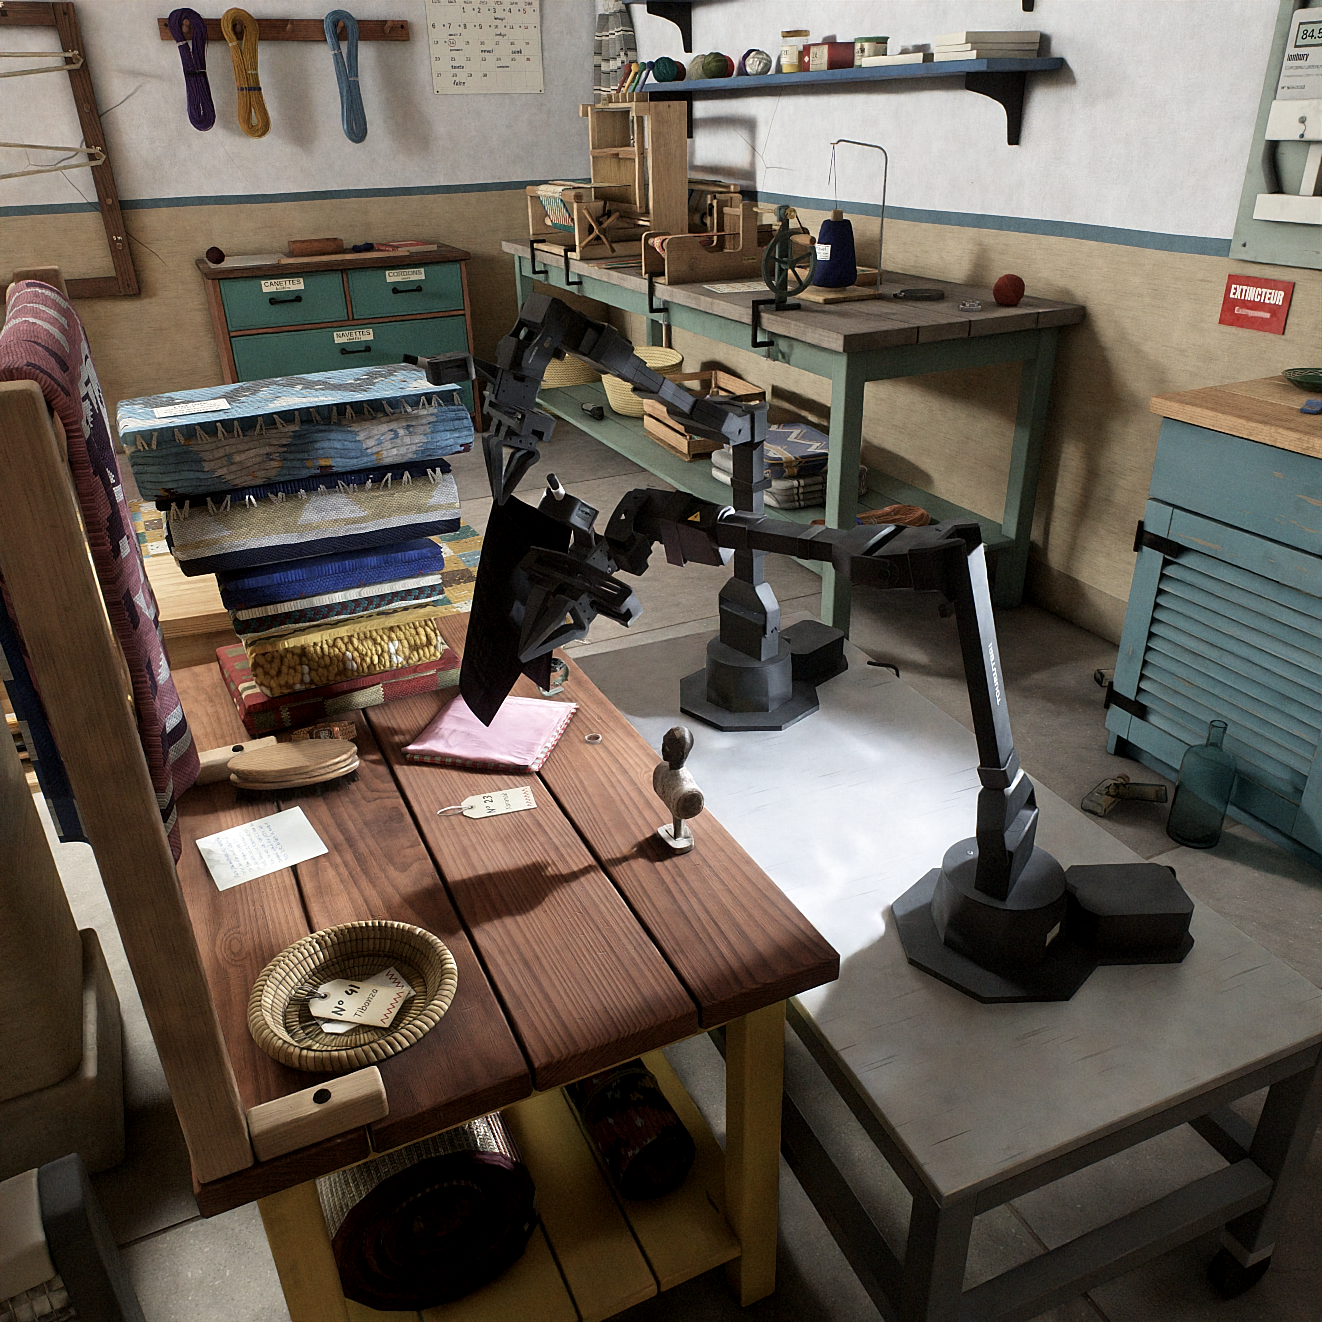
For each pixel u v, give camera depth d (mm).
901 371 2465
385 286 4261
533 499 3843
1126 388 2516
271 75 4185
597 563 1138
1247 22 2075
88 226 4131
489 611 1275
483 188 4685
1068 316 2553
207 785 1273
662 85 3747
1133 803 2101
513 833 1174
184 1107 757
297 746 1258
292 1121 807
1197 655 1996
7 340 728
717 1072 1537
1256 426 1764
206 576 1753
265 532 1249
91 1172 1399
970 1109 954
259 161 4285
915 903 1188
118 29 3930
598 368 1249
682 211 3659
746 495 1474
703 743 1516
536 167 4744
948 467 3150
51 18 3802
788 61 3178
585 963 992
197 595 1683
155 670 793
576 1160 1283
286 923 1051
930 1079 985
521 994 959
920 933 1145
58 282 1010
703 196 3924
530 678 1373
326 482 1278
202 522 1221
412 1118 848
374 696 1417
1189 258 2296
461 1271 1128
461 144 4576
